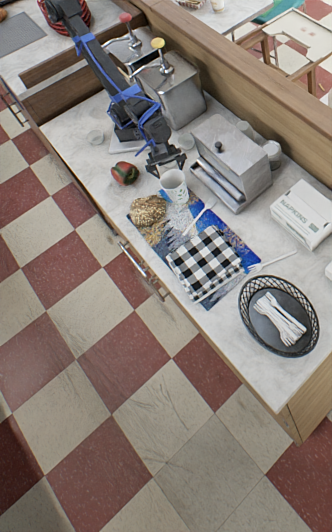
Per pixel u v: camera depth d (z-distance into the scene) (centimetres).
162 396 185.5
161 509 158.7
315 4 384.5
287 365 115.2
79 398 184.1
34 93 166.7
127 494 161.6
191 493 162.4
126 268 224.9
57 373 190.7
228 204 146.1
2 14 192.5
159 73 161.3
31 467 166.3
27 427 175.9
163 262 134.6
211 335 120.3
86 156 162.3
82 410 181.0
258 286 128.4
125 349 198.3
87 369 192.2
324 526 155.8
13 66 172.9
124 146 163.3
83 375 190.4
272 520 157.0
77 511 157.3
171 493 162.3
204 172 156.0
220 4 244.8
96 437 174.4
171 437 175.2
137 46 171.4
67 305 211.5
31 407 181.1
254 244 138.8
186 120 171.0
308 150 148.2
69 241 234.8
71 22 135.4
